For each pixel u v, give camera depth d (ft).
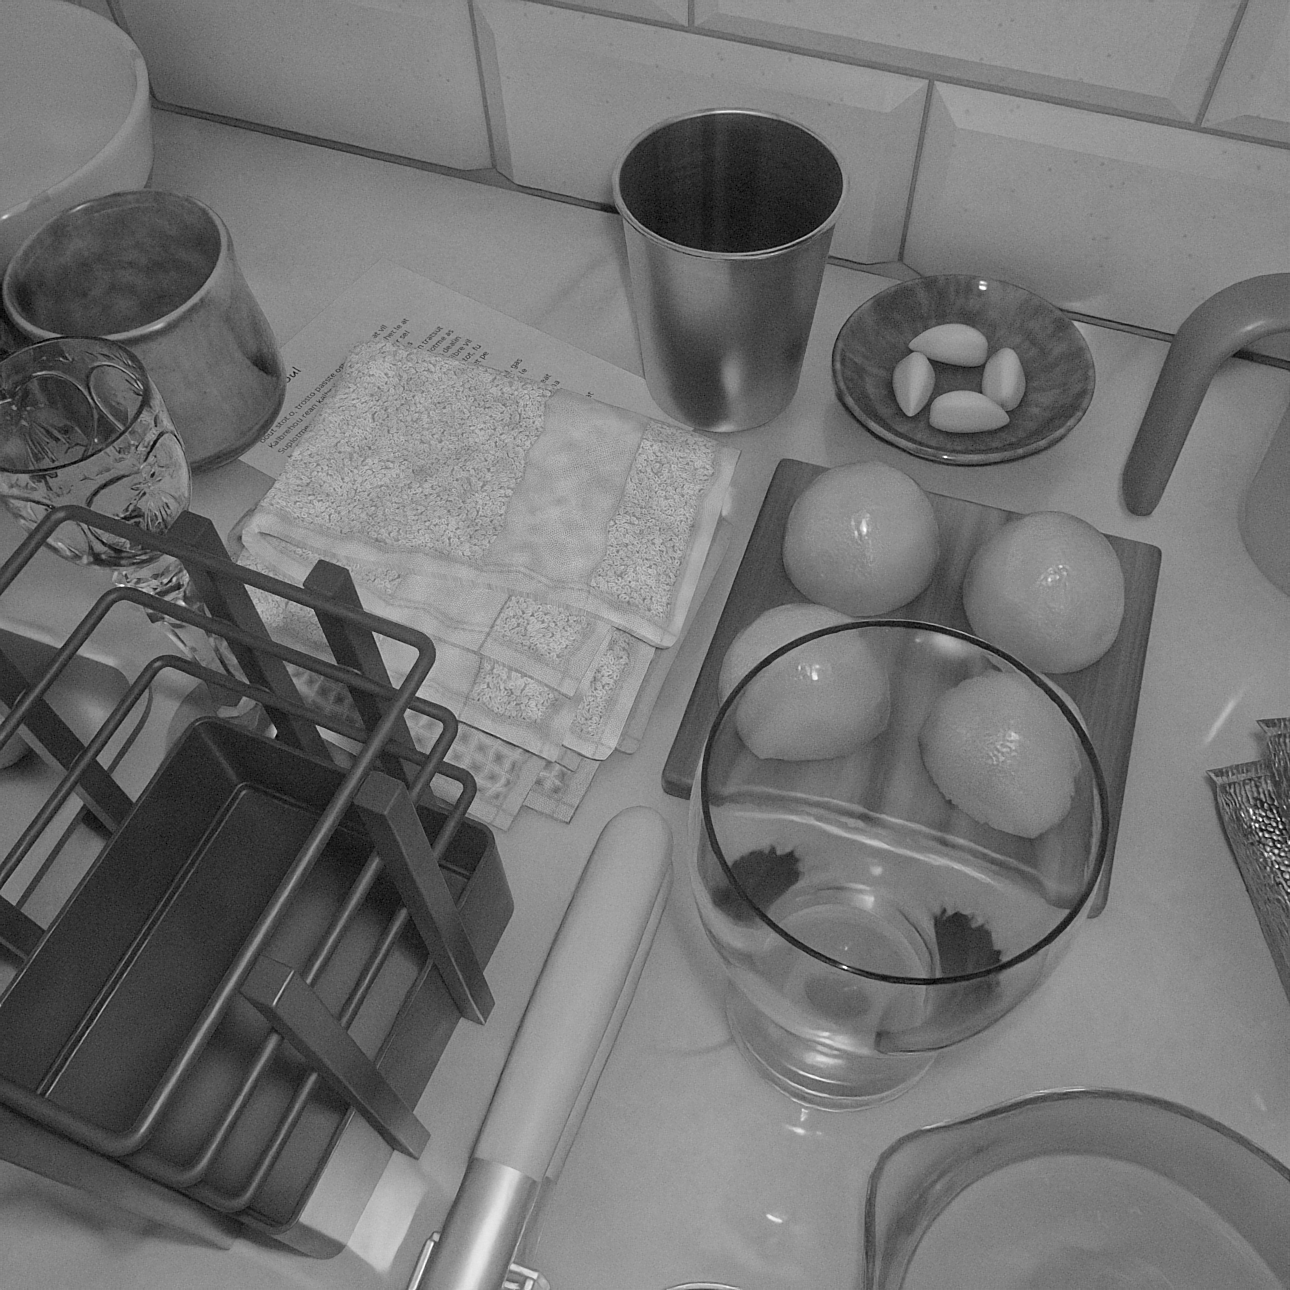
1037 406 1.682
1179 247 1.678
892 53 1.618
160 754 1.479
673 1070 1.269
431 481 1.509
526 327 1.839
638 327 1.667
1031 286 1.811
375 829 0.884
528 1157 1.074
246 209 2.002
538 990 1.168
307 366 1.809
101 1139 0.741
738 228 1.700
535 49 1.794
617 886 1.225
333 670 1.037
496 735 1.394
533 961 1.333
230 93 2.077
